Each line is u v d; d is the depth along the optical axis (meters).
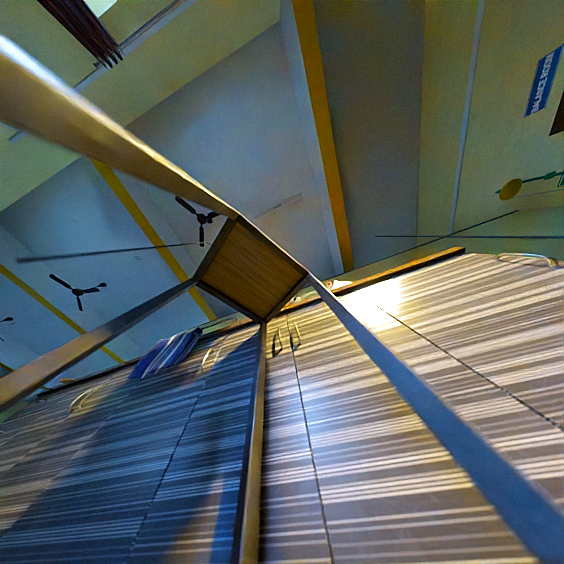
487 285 0.412
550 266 0.390
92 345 0.219
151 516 0.256
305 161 2.509
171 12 1.473
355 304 0.560
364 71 2.079
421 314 0.411
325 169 2.167
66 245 3.047
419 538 0.160
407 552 0.157
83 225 2.885
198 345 0.754
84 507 0.307
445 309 0.396
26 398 5.464
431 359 0.306
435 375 0.280
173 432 0.381
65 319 3.282
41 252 3.101
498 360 0.265
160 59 1.759
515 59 1.441
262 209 2.818
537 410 0.204
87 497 0.322
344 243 2.645
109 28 1.418
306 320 0.590
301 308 0.687
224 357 0.581
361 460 0.223
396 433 0.234
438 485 0.183
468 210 2.168
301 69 1.805
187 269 2.949
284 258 0.504
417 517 0.171
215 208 0.277
